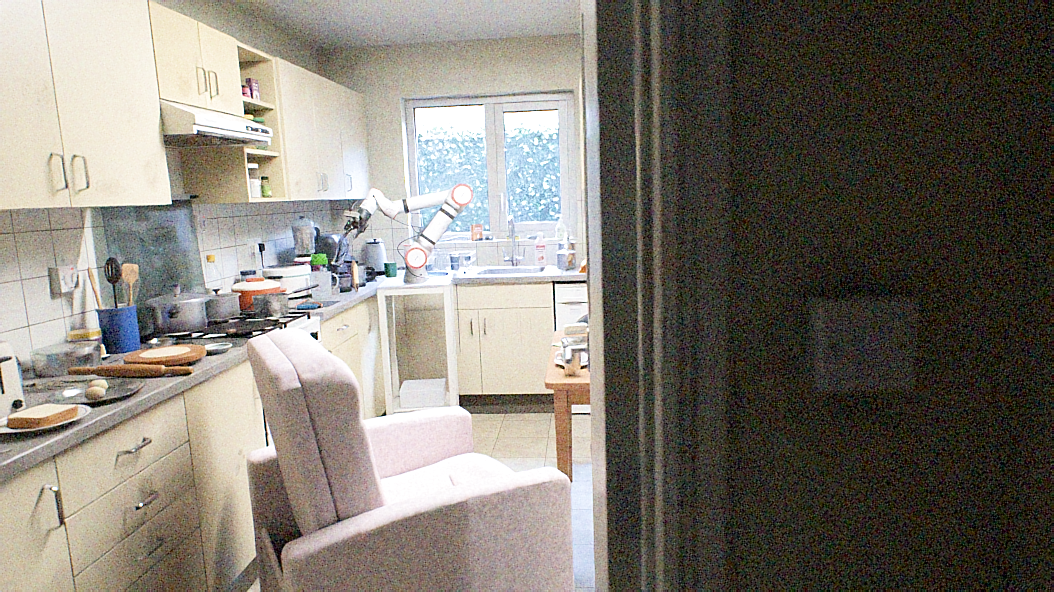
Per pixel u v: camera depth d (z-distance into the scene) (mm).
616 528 852
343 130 4171
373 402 3807
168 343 2334
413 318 4239
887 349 600
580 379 2380
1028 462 631
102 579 1658
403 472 2459
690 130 603
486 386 4273
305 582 1606
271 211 3871
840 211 620
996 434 641
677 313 632
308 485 1685
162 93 2364
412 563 1738
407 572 1733
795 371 647
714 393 635
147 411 1844
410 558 1733
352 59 4599
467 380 4276
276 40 3992
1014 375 631
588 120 1157
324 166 3845
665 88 615
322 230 4625
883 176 612
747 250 632
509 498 1858
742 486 669
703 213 613
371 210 3577
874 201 616
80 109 1973
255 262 3627
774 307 639
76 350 2078
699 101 601
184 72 2500
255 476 2210
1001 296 621
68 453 1560
